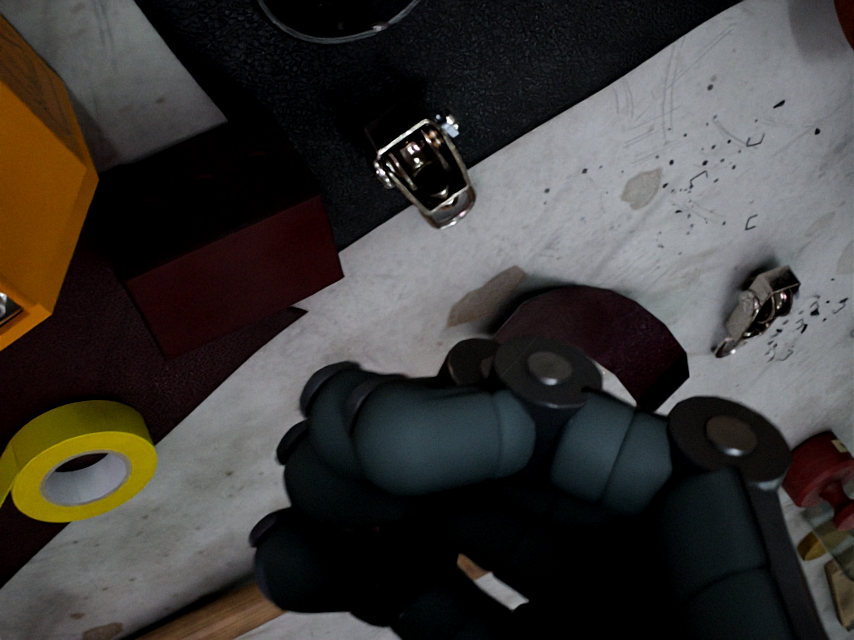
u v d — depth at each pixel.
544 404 0.126
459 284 0.512
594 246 0.538
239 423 0.517
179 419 0.493
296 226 0.358
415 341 0.531
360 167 0.424
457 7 0.385
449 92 0.415
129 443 0.456
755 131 0.526
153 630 0.621
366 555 0.169
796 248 0.635
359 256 0.465
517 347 0.134
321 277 0.384
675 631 0.111
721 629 0.103
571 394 0.128
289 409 0.527
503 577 0.168
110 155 0.367
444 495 0.166
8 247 0.264
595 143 0.478
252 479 0.559
